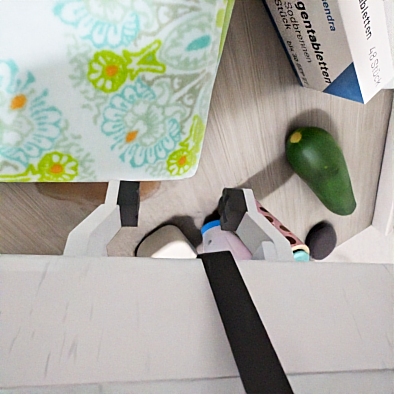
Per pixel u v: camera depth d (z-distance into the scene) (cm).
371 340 9.2
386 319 9.7
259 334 8.0
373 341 9.2
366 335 9.2
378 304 10.0
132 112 18.4
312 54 21.6
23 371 7.1
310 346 8.7
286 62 25.0
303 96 27.9
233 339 7.8
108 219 11.7
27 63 14.4
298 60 23.7
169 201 28.2
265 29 22.7
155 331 8.2
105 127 18.0
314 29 19.2
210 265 9.8
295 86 26.8
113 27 15.4
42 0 13.4
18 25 13.5
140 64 17.1
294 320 9.2
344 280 10.4
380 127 35.4
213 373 7.8
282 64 25.0
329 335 9.0
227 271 9.7
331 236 42.2
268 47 23.6
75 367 7.4
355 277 10.6
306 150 26.5
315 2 17.3
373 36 18.2
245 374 7.1
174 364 7.8
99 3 14.6
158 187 26.7
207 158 27.2
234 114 25.8
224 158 28.0
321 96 28.8
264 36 22.9
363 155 37.1
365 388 8.4
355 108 31.7
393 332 9.5
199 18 16.0
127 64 16.8
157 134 19.5
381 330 9.4
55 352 7.5
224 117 25.5
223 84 23.7
